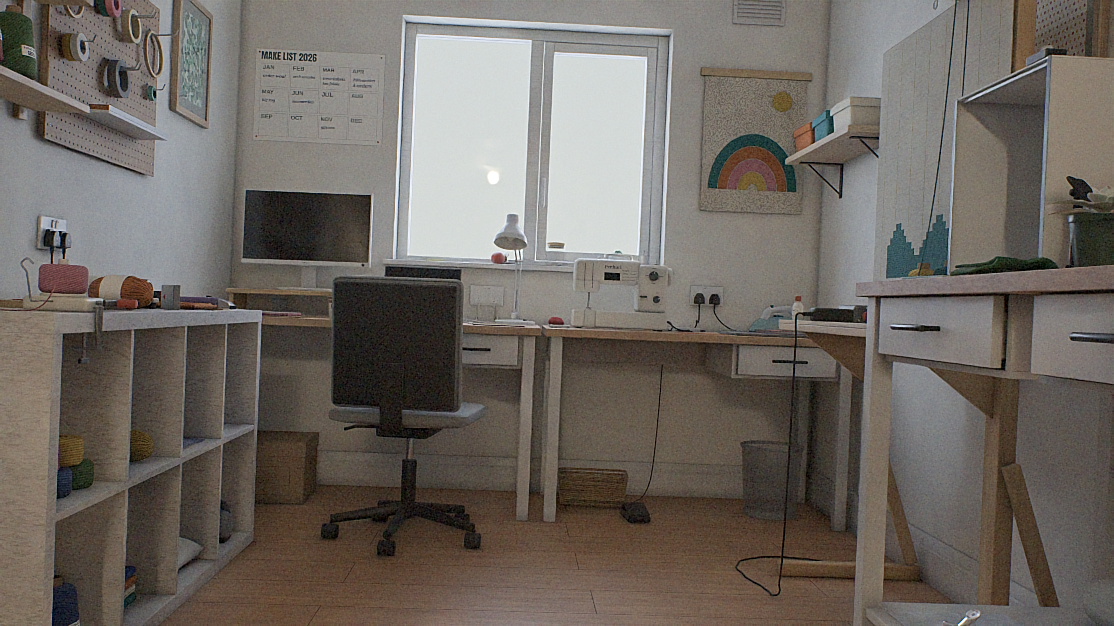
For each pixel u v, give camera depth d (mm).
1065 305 1340
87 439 2173
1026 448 2567
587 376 4377
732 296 4400
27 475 1801
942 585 2986
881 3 3759
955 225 2105
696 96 4384
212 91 3941
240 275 4311
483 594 2779
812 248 4412
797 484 4009
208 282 3991
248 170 4308
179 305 2581
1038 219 2112
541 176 4480
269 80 4305
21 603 1803
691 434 4399
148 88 3178
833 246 4213
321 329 4263
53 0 2442
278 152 4312
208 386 2878
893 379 3486
